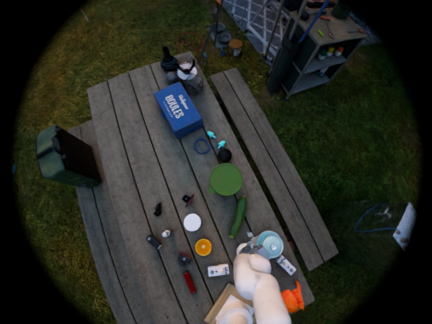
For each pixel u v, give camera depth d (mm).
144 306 982
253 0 2449
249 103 1397
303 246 1107
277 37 2213
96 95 1046
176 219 855
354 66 2135
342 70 2100
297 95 1956
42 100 1882
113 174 909
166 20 2271
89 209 1137
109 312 1300
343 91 2002
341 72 2077
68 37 2202
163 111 917
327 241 1117
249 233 844
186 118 908
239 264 539
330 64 1578
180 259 779
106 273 1028
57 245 1441
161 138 972
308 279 1428
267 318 354
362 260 1199
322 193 1650
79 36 2186
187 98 942
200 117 911
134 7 2369
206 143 971
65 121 1803
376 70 2137
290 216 1160
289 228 1138
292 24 1388
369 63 2156
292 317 1338
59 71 1993
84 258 1420
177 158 942
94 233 1095
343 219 1282
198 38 2170
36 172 1631
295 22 1226
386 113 1943
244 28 2244
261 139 1315
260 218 867
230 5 2391
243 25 2261
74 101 1876
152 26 2217
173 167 928
